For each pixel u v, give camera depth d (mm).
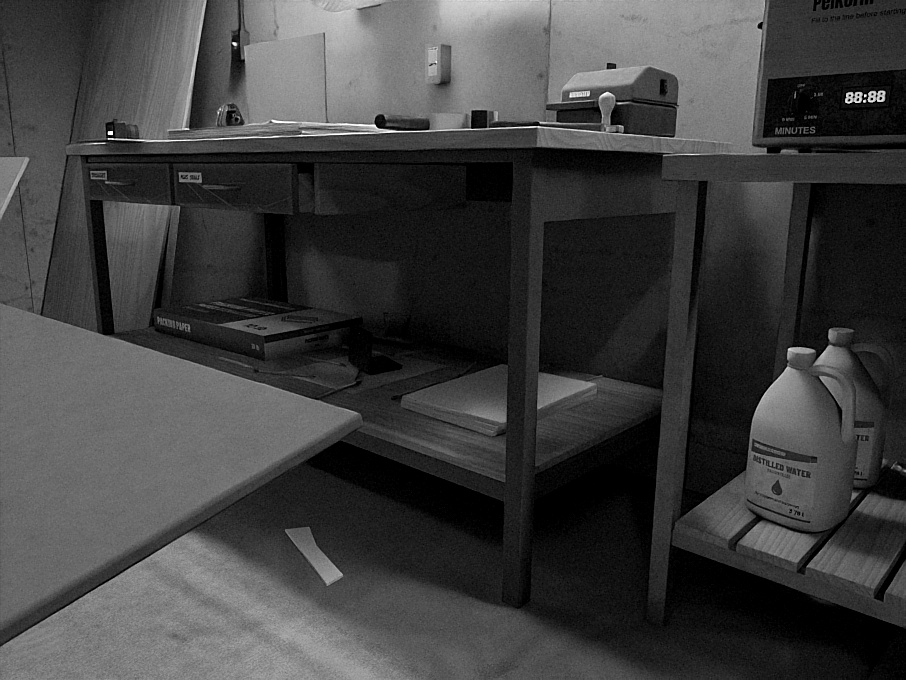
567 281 2062
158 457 144
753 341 1743
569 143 1220
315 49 2424
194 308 2507
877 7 1023
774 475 1257
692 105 1751
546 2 1967
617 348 1990
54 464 147
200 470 138
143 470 140
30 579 113
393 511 1776
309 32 2616
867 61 1041
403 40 2326
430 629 1320
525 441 1313
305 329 2218
